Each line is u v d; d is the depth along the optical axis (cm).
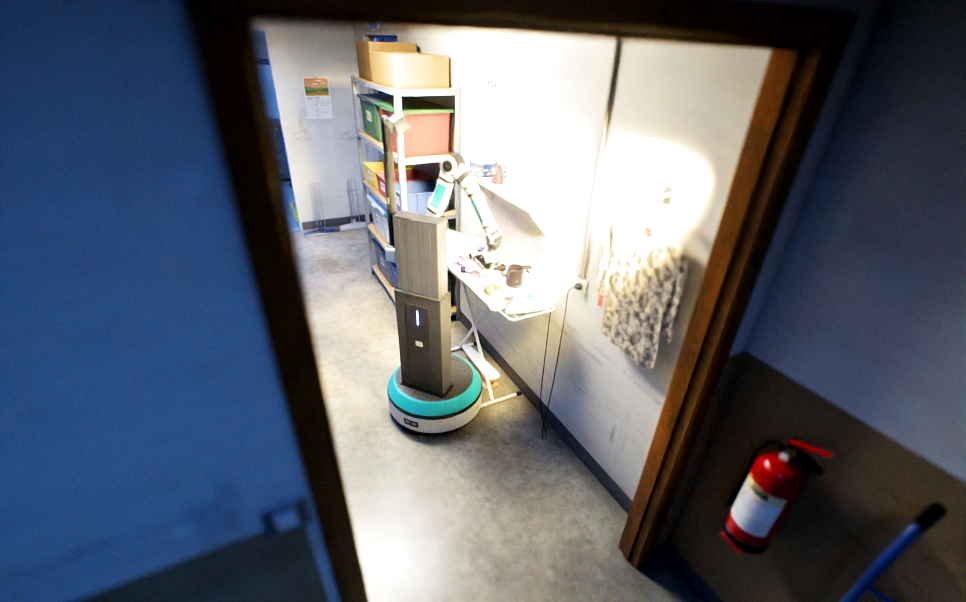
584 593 204.1
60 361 62.1
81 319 60.9
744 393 162.2
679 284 168.2
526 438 284.6
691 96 155.3
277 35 465.7
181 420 74.3
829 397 136.2
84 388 65.1
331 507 97.9
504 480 256.5
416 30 349.6
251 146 59.4
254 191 61.9
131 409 69.7
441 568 211.7
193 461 78.9
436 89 303.9
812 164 123.7
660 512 191.7
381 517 233.4
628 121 182.8
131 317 63.6
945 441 113.5
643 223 178.2
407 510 237.5
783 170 117.4
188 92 54.8
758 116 119.5
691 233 167.9
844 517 139.7
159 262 62.0
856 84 113.9
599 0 71.8
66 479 70.2
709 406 166.4
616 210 200.2
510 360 328.9
